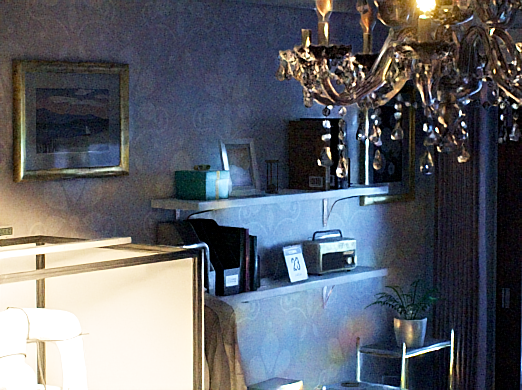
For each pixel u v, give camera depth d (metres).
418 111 6.026
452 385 5.932
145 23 4.560
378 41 5.737
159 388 3.689
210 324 4.088
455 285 5.900
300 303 5.351
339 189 5.193
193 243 4.318
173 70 4.685
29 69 4.119
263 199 4.767
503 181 5.978
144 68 4.565
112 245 3.751
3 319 3.147
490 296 6.012
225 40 4.908
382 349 5.594
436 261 6.023
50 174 4.208
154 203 4.606
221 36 4.889
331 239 5.286
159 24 4.617
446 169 5.919
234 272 4.681
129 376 3.756
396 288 5.933
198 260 3.558
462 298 5.889
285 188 5.241
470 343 5.881
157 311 3.680
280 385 4.980
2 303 3.843
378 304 5.819
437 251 5.992
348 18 5.547
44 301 3.948
